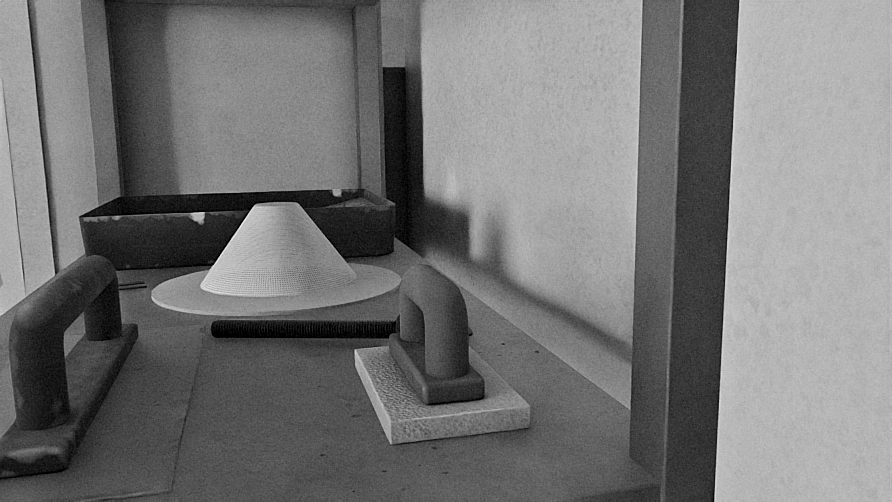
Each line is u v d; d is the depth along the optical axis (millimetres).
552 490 300
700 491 308
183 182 1077
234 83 1074
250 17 1065
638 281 314
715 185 287
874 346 162
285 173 1112
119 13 1022
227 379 439
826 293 175
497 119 801
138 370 452
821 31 172
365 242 847
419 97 1159
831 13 169
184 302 623
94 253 776
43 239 1038
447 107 999
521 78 724
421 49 1129
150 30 1035
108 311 474
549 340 690
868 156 161
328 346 504
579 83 598
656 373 303
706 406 302
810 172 178
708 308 295
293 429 365
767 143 192
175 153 1068
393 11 4135
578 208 613
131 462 326
